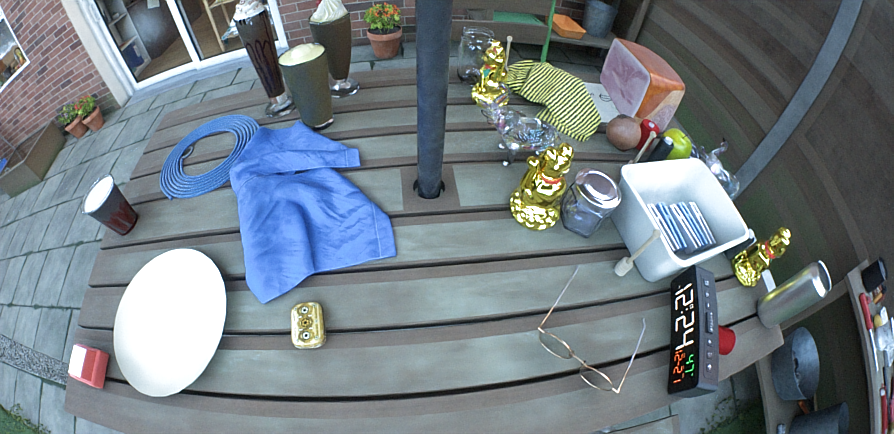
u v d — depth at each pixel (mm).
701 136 1354
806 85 521
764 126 869
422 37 286
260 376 376
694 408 890
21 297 1206
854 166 363
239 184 497
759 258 354
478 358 383
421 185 495
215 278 430
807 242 700
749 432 768
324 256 457
